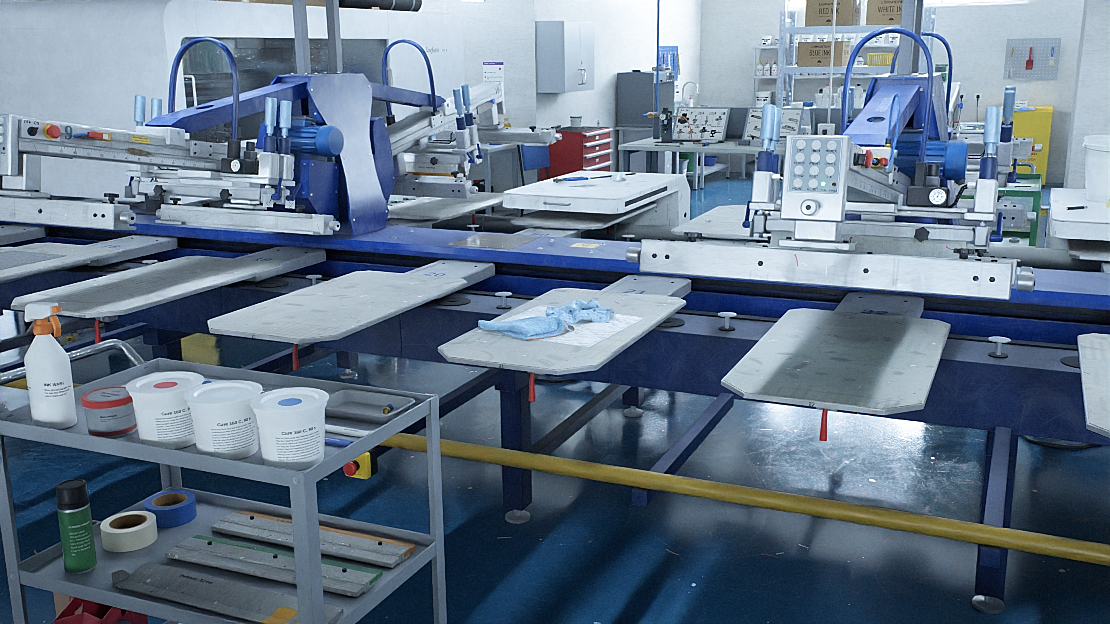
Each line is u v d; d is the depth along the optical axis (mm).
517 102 9633
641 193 4977
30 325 6410
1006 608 3178
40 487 4122
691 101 13454
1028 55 12469
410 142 4985
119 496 4027
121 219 3009
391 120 5140
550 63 9443
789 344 2830
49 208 3094
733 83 13920
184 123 3669
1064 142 12539
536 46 9460
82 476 4221
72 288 3575
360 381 5377
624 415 4844
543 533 3677
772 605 3196
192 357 5828
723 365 3248
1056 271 3603
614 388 4557
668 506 3883
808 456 4346
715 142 8654
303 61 4289
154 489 4086
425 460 4338
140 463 4344
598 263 3895
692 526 3721
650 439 4546
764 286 3757
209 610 2171
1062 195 4658
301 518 1951
